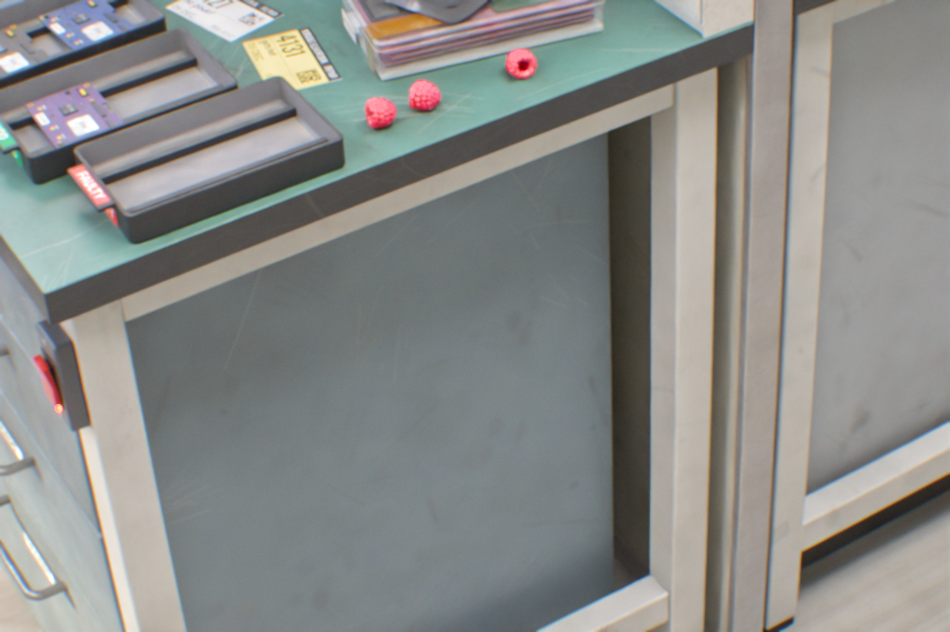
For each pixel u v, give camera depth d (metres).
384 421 1.806
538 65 1.628
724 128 1.772
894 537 2.273
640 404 2.096
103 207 1.467
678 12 1.668
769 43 1.686
